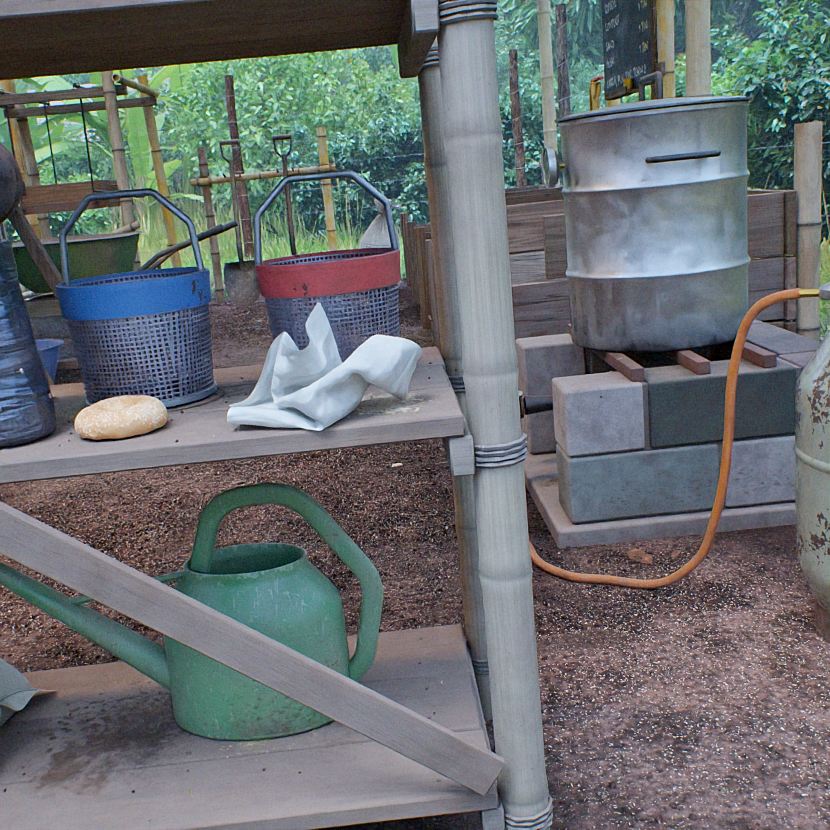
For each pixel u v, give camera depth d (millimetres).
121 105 6066
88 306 1002
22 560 892
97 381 1034
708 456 1886
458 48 823
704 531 1904
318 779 1030
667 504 1904
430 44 900
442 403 944
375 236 6445
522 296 2747
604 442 1870
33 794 1057
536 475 2240
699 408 1863
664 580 1648
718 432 1876
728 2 25427
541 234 3702
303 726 1114
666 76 4095
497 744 988
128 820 995
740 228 1981
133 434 925
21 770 1104
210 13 861
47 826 1000
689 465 1888
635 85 4417
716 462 1889
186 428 945
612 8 4684
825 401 1337
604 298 2004
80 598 1157
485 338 878
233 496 1112
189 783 1046
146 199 14093
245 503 1113
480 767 960
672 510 1907
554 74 23534
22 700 1194
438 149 1161
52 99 5316
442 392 992
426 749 953
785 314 2788
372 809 980
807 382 1385
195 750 1107
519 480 917
